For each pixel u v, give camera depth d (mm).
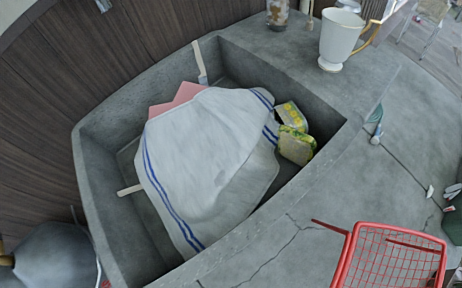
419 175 753
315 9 645
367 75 318
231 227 362
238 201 387
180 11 395
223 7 454
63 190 510
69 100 362
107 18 303
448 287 285
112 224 288
